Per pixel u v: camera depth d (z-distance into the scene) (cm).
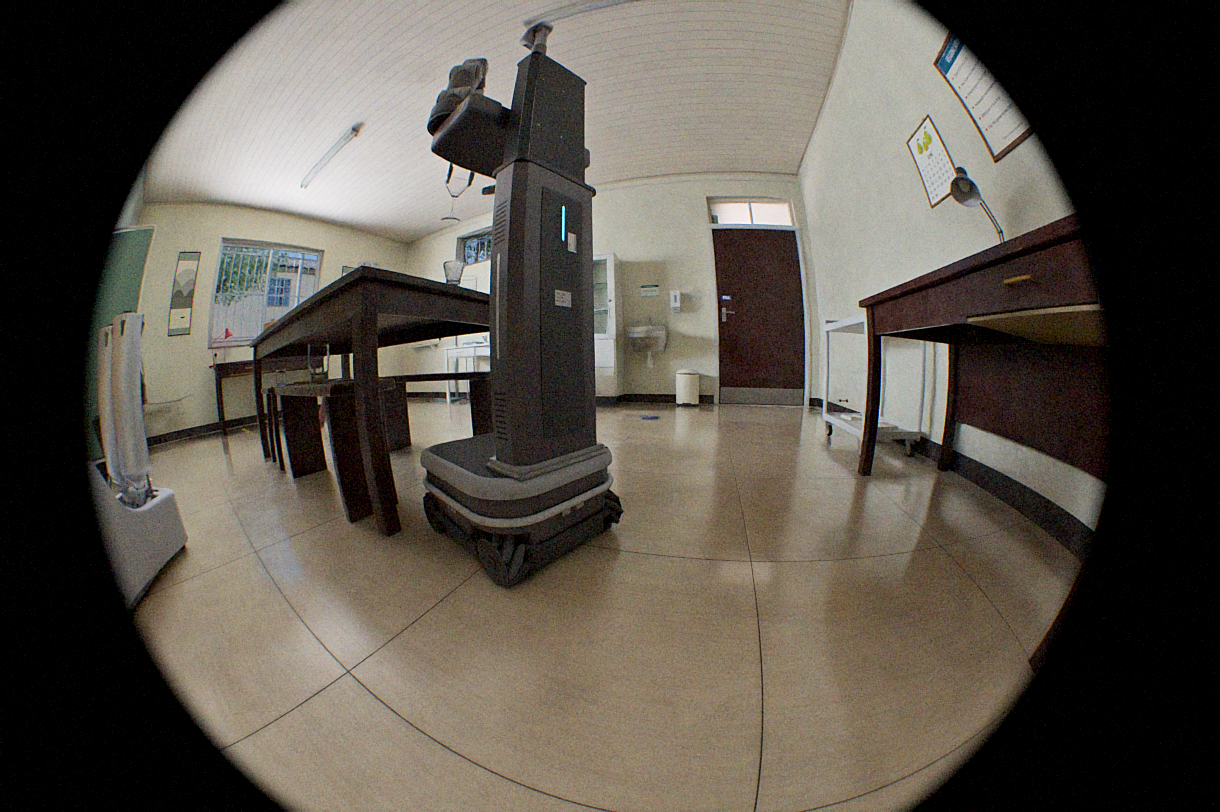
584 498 69.1
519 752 22.0
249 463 110.7
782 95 148.2
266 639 23.7
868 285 172.7
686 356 350.6
